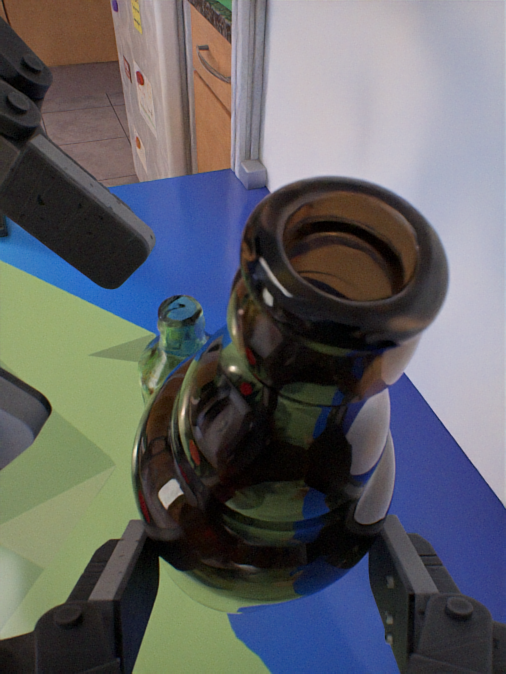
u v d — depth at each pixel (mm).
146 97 1377
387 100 399
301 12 484
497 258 335
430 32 339
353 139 457
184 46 1155
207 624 324
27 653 95
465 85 323
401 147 397
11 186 124
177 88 1198
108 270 136
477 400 390
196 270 555
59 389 438
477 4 299
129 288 529
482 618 96
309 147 538
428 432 433
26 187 123
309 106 516
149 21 1137
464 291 372
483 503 393
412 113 376
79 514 366
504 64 293
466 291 370
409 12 352
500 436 376
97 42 2325
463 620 95
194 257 570
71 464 392
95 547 352
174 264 560
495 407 373
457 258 370
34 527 358
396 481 400
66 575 338
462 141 337
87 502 373
